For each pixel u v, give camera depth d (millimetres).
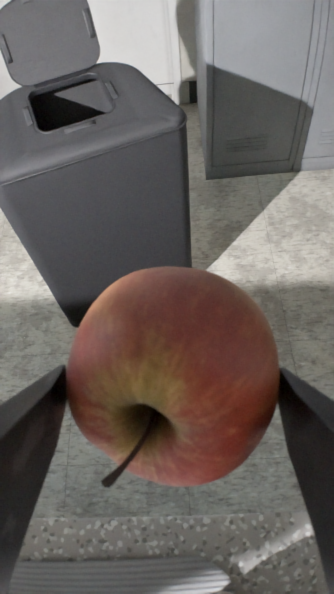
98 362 104
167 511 1021
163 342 99
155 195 945
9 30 825
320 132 1378
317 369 1160
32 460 101
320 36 1096
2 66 1699
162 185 928
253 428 105
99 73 913
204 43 1178
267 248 1380
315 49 1132
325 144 1420
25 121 853
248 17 1061
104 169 840
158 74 1751
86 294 1164
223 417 99
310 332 1217
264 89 1246
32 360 1261
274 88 1243
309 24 1067
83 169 823
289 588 186
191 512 1014
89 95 993
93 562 200
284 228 1414
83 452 1112
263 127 1361
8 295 1389
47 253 979
